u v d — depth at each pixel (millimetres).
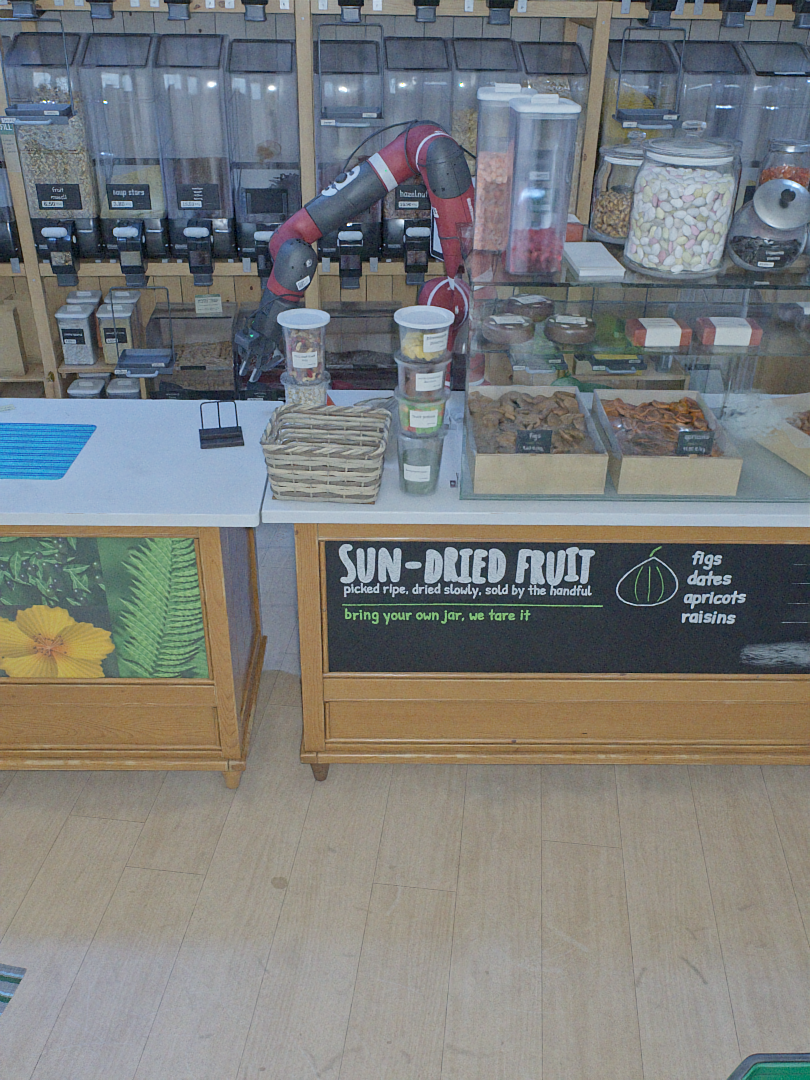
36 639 2203
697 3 2909
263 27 3272
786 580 2176
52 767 2367
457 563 2142
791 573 2167
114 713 2317
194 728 2345
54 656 2229
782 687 2319
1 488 2055
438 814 2393
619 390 2327
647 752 2419
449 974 2021
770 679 2314
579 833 2349
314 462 1964
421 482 2036
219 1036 1898
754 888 2219
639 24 3344
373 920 2130
